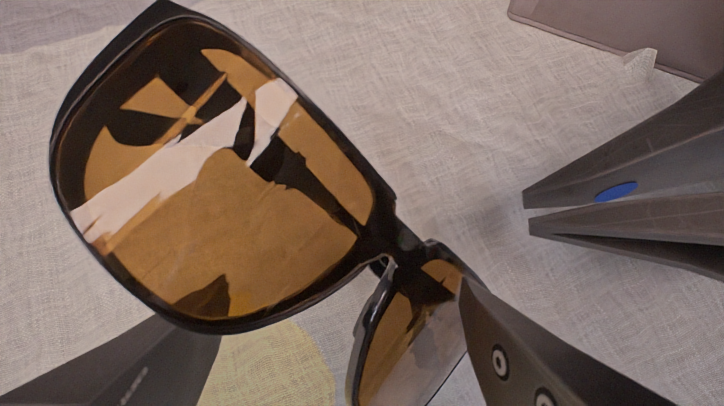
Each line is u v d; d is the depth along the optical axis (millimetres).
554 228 102
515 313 102
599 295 192
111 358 79
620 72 232
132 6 228
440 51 233
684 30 212
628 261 199
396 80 224
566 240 109
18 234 183
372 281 187
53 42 217
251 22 231
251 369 172
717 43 212
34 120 202
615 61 233
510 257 195
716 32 207
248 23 230
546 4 226
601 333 187
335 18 236
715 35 209
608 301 192
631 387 75
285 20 233
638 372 182
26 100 205
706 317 192
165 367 88
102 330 173
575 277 195
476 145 214
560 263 196
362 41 232
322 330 179
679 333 189
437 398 173
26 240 183
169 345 89
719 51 216
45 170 194
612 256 199
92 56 216
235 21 230
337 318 181
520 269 194
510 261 195
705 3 197
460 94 224
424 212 200
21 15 221
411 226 197
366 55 229
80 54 216
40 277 178
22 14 221
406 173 206
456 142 214
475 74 229
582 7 221
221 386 169
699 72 230
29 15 222
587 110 226
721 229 84
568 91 230
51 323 172
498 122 220
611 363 183
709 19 203
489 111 222
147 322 92
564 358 83
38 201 189
